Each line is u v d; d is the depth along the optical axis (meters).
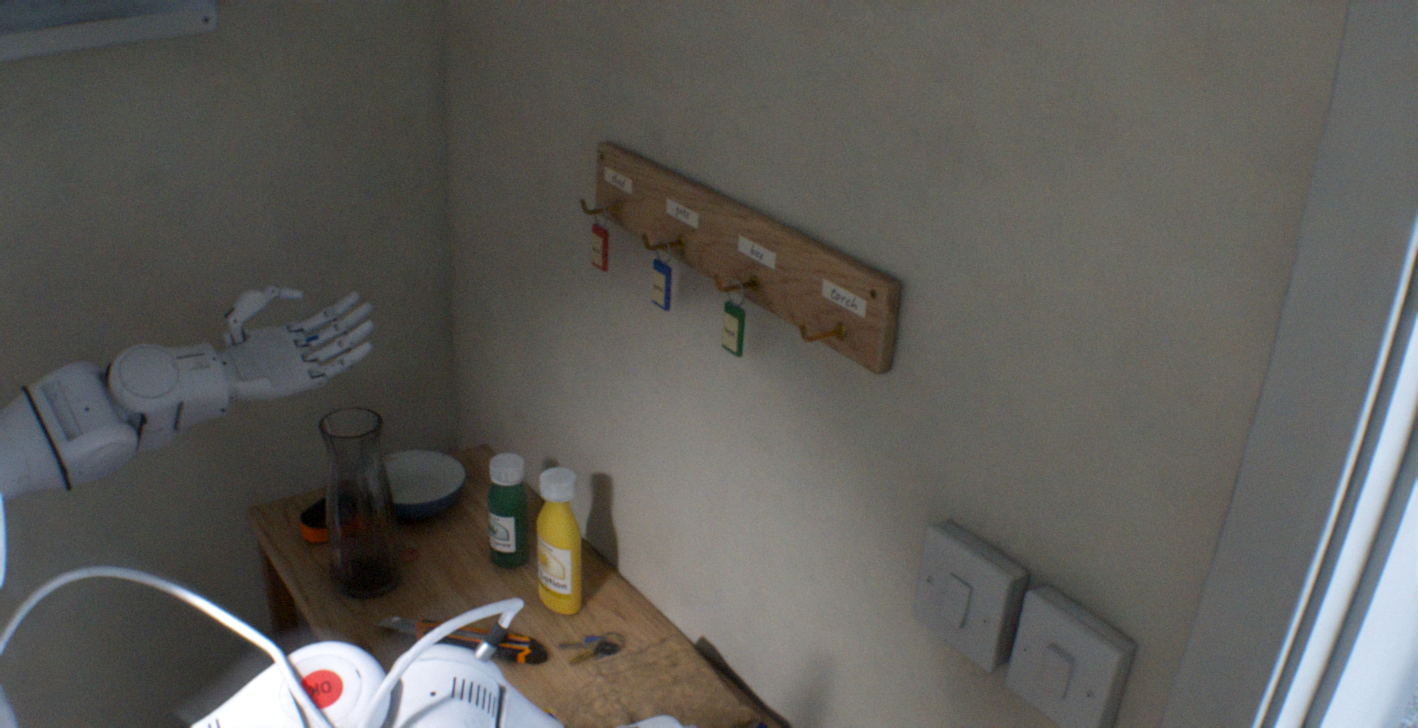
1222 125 0.645
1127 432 0.753
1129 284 0.727
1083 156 0.733
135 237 1.345
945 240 0.851
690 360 1.166
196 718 1.654
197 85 1.318
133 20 1.173
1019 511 0.849
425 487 1.513
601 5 1.154
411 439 1.688
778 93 0.965
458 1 1.418
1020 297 0.804
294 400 1.556
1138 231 0.712
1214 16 0.631
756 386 1.085
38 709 1.495
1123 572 0.780
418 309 1.612
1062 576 0.827
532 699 1.188
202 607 0.759
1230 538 0.684
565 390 1.405
